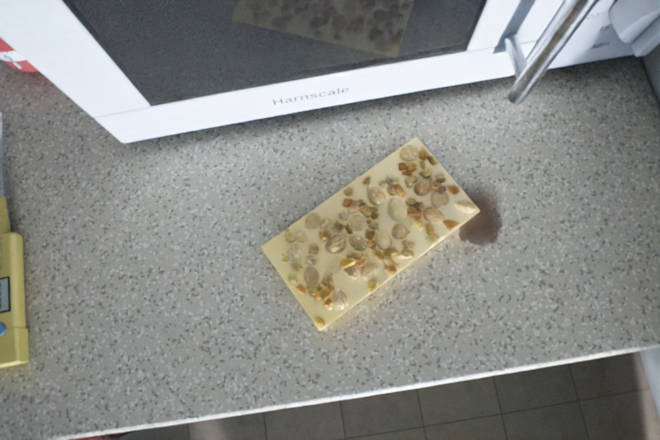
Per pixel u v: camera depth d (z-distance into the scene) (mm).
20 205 389
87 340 357
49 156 400
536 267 357
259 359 348
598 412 1151
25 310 366
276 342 351
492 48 339
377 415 1173
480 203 371
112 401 345
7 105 415
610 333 342
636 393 1158
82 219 383
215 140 396
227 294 362
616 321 344
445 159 382
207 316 358
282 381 343
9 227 378
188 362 350
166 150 396
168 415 341
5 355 343
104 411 343
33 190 392
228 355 350
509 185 374
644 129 382
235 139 396
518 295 352
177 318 359
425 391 1183
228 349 351
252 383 344
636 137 380
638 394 1157
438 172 371
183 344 353
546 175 375
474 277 357
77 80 290
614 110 387
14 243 368
